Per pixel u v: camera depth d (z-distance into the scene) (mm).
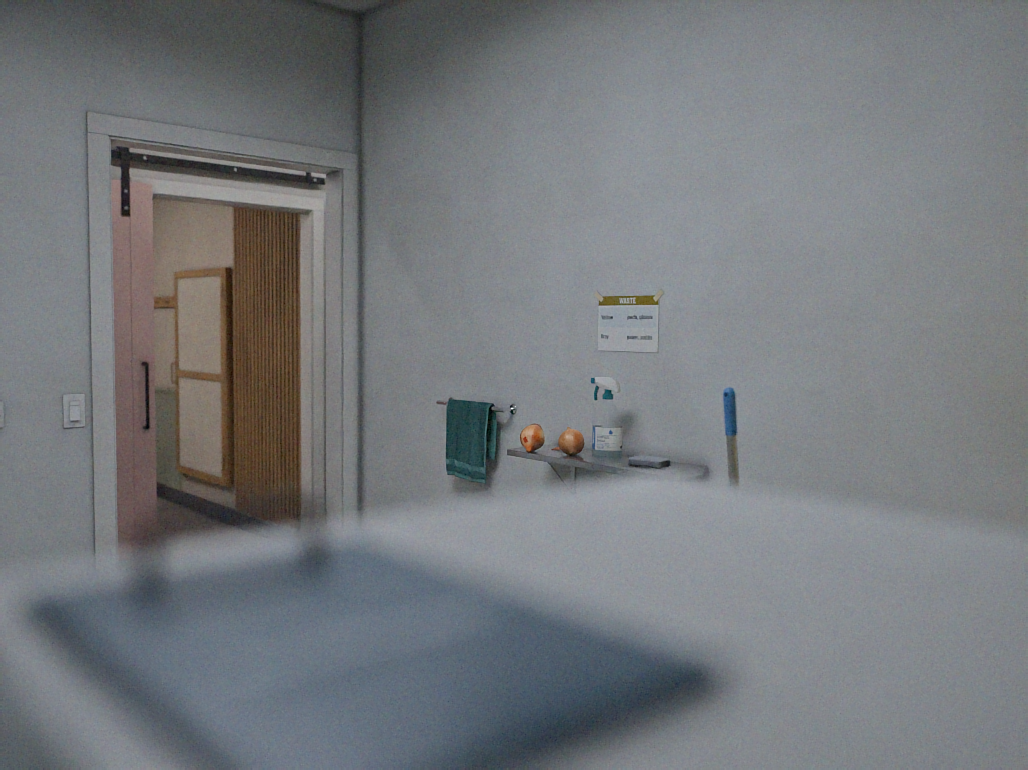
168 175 4585
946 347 2042
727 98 2451
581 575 393
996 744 237
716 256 2495
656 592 369
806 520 511
